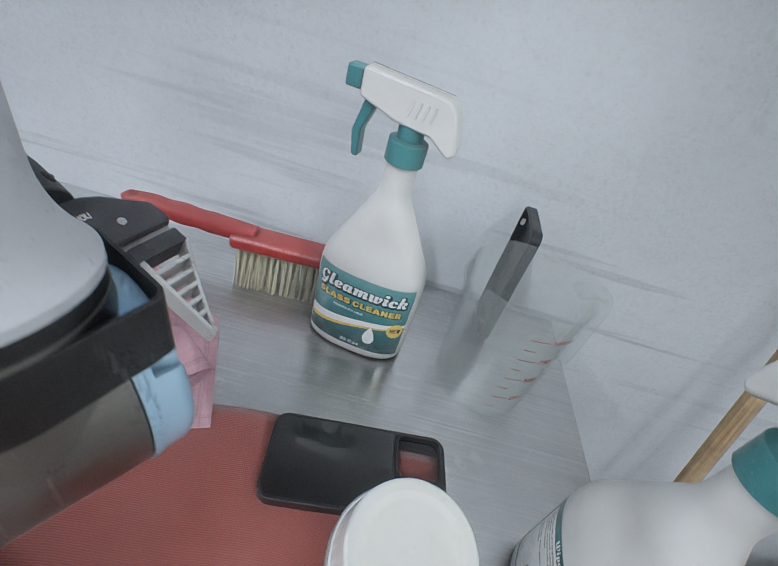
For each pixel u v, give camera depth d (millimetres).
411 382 441
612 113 420
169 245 296
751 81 389
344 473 338
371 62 421
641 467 768
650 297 545
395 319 412
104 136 508
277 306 477
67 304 125
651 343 591
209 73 448
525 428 432
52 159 537
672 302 545
